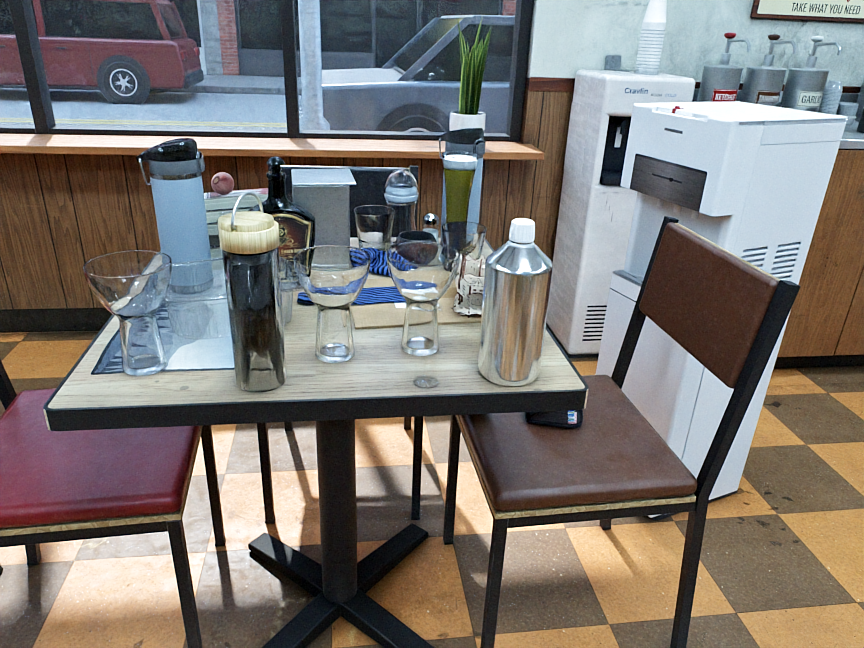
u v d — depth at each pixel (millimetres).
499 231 2726
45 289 2580
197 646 1232
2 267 2522
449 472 1552
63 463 1148
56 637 1364
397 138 2549
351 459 1274
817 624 1465
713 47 2520
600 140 2246
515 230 821
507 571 1574
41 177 2403
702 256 1230
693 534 1230
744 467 1989
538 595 1511
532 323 845
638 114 1528
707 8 2457
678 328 1282
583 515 1166
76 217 2479
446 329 1044
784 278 1571
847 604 1520
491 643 1266
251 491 1806
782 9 2479
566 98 2530
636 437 1287
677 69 2538
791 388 2449
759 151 1359
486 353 879
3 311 2594
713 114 1378
